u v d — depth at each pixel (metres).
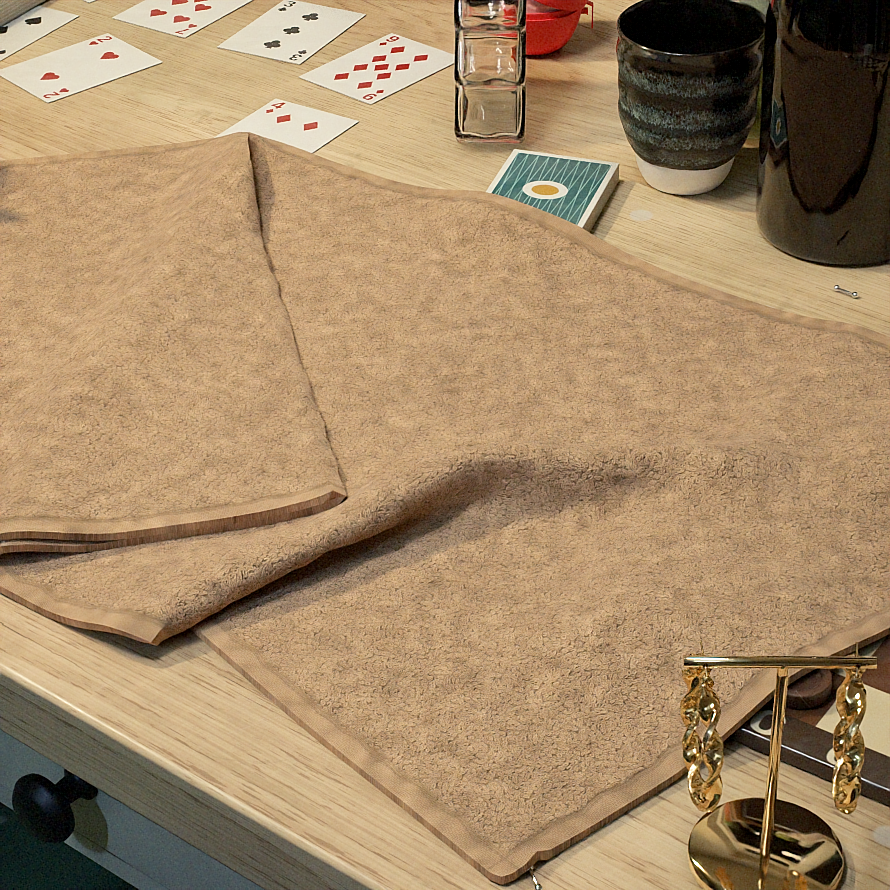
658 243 1.185
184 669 0.894
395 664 0.888
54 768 0.988
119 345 1.065
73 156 1.274
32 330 1.104
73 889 1.208
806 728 0.846
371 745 0.847
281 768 0.843
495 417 1.038
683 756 0.784
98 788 0.891
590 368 1.073
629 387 1.058
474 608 0.917
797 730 0.845
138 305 1.095
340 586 0.931
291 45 1.409
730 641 0.875
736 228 1.197
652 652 0.873
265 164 1.259
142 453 1.002
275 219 1.206
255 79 1.369
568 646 0.882
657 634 0.879
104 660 0.899
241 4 1.466
